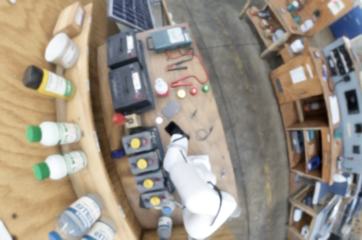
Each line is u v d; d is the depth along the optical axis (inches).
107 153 27.19
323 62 33.78
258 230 60.98
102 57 31.16
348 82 25.14
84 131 14.18
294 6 36.23
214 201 10.42
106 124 29.70
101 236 9.28
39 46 10.18
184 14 71.56
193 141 30.40
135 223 25.73
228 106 67.21
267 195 63.73
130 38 24.75
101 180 13.74
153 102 30.57
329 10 21.07
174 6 72.01
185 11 71.89
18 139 6.59
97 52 31.24
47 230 5.33
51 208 7.78
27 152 7.52
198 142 30.43
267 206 63.02
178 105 29.83
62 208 9.45
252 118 67.36
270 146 66.54
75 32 14.44
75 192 13.24
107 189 13.67
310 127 45.94
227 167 30.21
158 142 29.82
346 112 29.03
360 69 18.55
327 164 33.85
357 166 20.27
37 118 10.21
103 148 26.11
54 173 8.07
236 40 71.48
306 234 36.56
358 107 21.35
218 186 29.67
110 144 29.32
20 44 6.36
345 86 27.39
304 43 42.25
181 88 31.36
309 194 57.69
